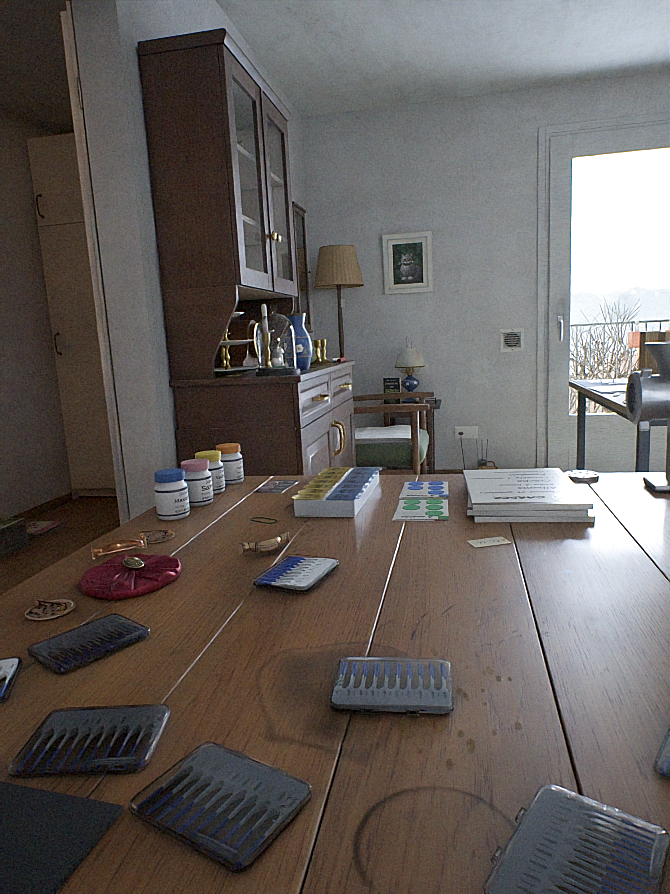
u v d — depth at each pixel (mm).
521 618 534
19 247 3784
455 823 316
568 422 4070
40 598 634
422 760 363
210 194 2003
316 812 328
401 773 354
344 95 3741
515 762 358
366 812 326
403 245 4082
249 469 2145
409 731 390
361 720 404
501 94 3822
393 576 642
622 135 3711
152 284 2024
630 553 671
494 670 455
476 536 753
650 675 438
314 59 3238
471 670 457
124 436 2087
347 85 3595
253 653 499
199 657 500
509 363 4101
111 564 697
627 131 3702
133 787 354
